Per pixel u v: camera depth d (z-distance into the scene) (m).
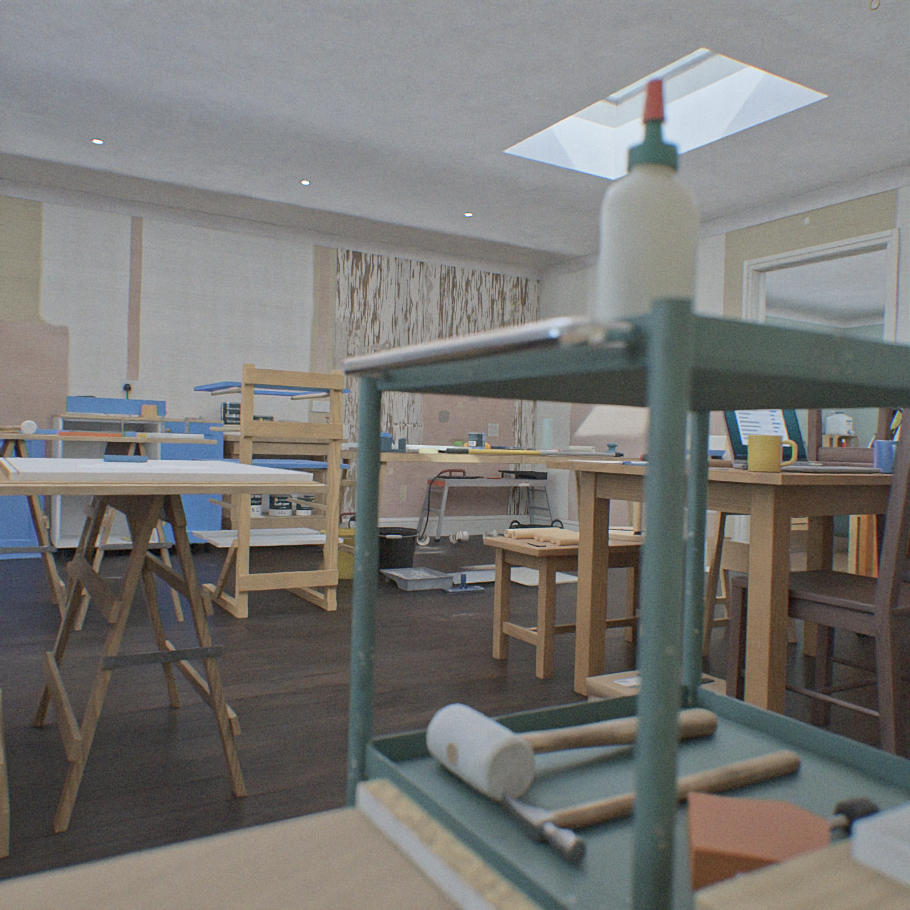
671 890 0.419
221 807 1.746
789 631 3.424
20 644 3.015
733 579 2.210
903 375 0.530
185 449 5.331
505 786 0.676
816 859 0.403
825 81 3.463
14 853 1.531
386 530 5.006
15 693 2.456
